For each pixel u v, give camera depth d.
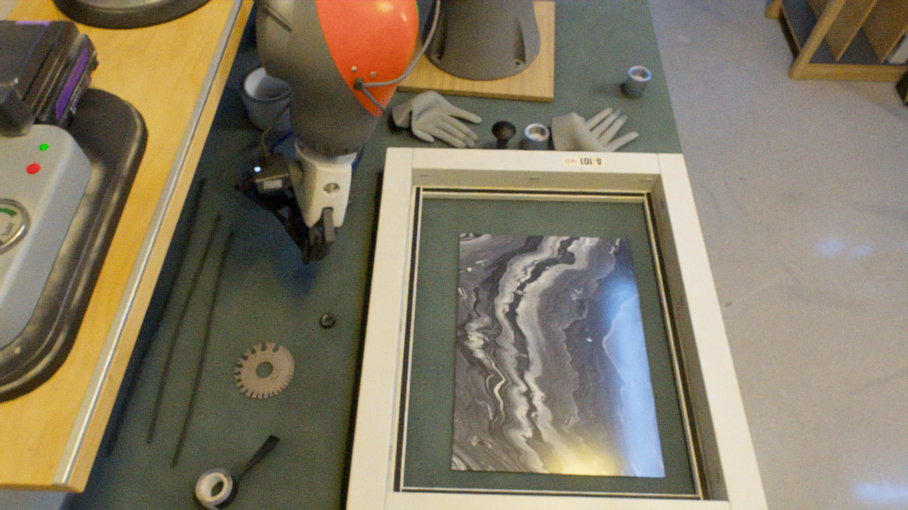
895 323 1.892
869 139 2.317
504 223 1.027
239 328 0.918
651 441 0.826
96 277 0.482
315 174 0.743
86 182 0.502
